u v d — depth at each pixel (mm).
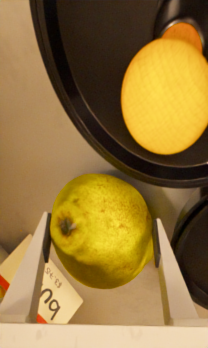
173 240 241
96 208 197
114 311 358
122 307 350
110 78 179
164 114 120
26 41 193
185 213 224
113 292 334
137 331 139
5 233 298
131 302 342
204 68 117
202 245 247
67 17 165
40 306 314
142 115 123
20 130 228
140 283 318
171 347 136
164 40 115
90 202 197
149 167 205
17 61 200
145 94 118
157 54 114
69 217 197
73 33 169
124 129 195
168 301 175
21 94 212
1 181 260
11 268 286
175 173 205
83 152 231
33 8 161
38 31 166
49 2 159
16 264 289
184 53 114
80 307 362
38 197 264
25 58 199
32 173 250
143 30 163
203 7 149
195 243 246
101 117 193
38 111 217
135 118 125
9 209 278
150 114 121
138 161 204
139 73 117
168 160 204
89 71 178
